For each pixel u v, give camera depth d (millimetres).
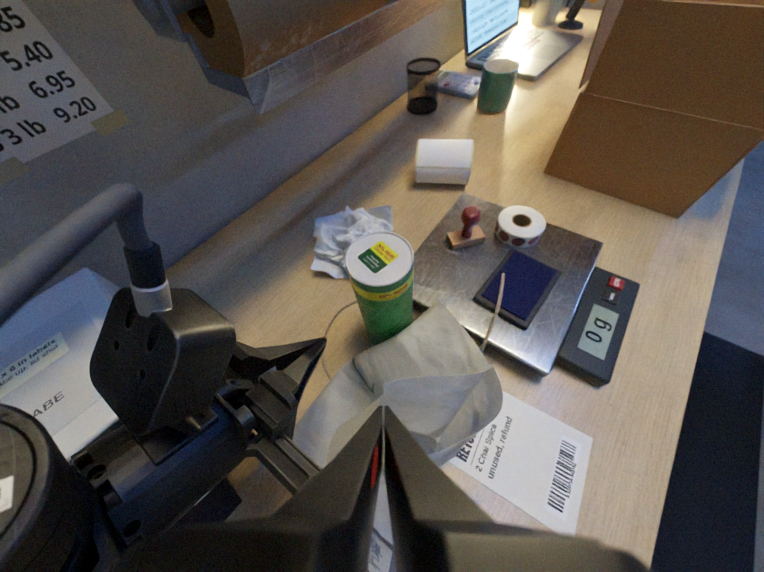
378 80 732
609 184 519
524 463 318
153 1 242
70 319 287
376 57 691
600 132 476
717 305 1319
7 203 350
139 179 440
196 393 117
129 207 85
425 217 543
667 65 374
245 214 592
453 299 398
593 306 389
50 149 355
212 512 272
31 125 335
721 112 377
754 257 1438
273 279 492
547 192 551
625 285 403
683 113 402
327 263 497
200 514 272
